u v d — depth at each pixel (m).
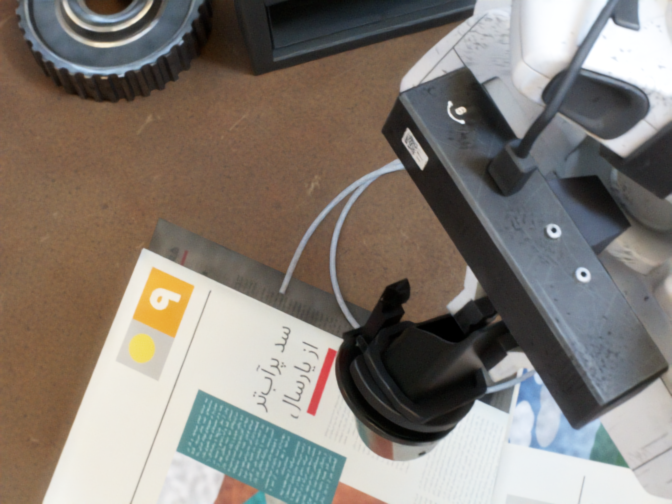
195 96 0.926
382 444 0.600
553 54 0.392
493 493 0.824
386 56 0.930
